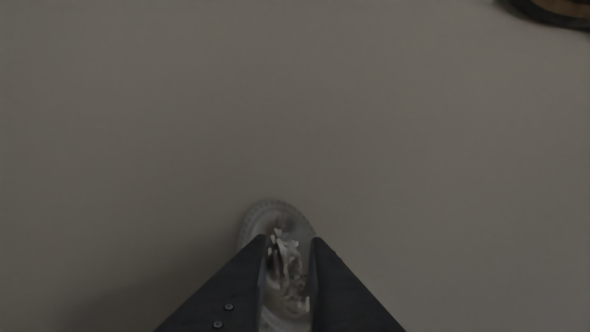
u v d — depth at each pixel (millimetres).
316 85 243
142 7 250
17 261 183
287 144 225
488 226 221
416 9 280
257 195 211
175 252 194
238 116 228
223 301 121
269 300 181
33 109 214
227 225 202
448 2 287
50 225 191
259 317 139
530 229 223
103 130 214
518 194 231
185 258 193
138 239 194
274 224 179
